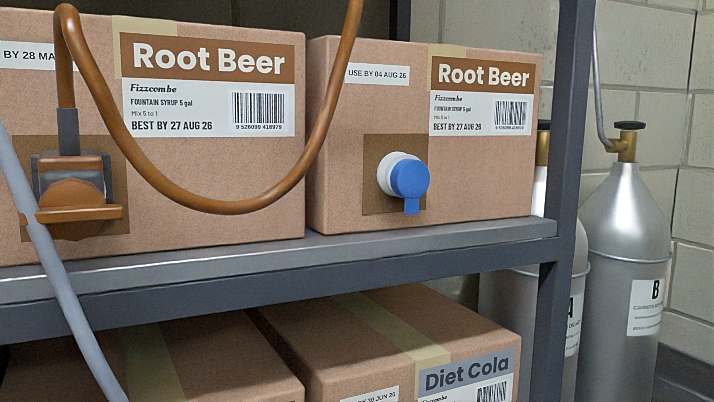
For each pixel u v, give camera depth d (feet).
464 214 2.077
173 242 1.588
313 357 2.092
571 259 2.229
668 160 4.784
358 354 2.126
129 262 1.477
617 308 3.638
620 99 4.368
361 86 1.789
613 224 3.600
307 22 3.065
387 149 1.870
